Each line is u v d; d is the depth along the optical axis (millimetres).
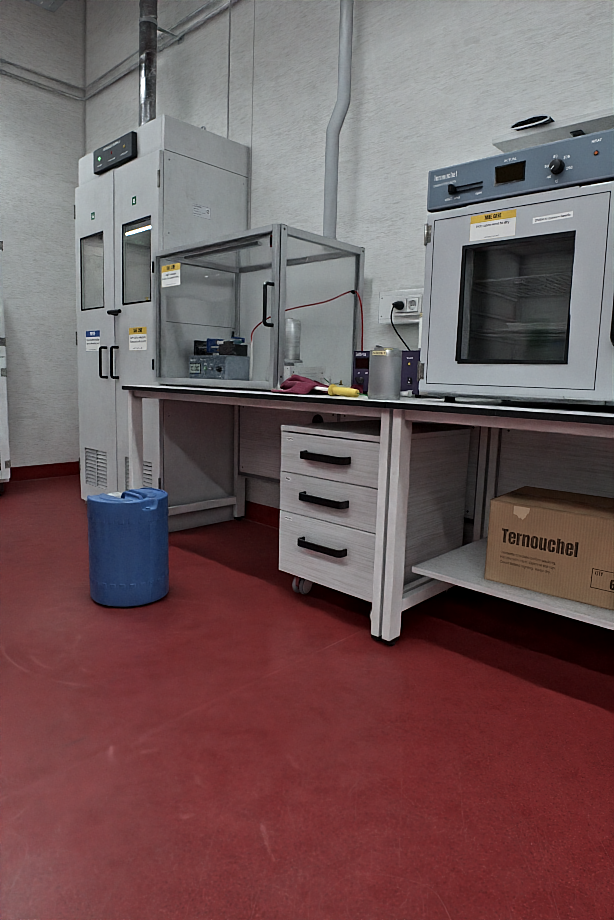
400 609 1777
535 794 1131
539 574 1583
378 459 1777
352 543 1878
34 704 1390
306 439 1980
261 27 2888
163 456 2881
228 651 1705
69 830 1003
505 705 1454
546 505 1593
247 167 3032
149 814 1052
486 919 854
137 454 2724
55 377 4296
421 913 864
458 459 2117
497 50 2077
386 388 1739
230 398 2194
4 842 967
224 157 2918
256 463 3085
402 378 2046
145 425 2926
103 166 2999
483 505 2205
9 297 3987
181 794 1108
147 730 1308
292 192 2841
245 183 3036
